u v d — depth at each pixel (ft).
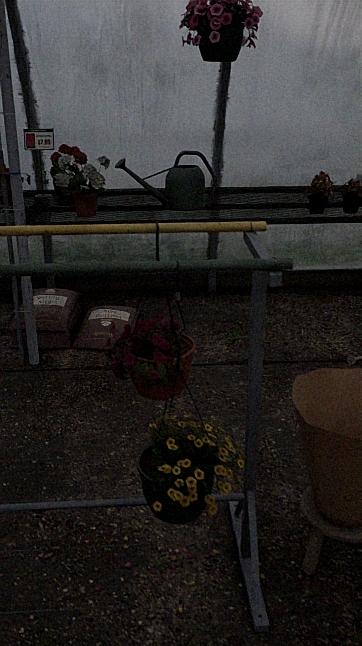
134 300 16.574
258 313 7.033
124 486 9.802
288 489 9.744
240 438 10.964
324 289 17.237
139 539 8.779
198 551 8.579
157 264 6.078
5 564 8.362
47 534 8.863
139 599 7.851
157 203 13.973
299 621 7.562
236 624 7.522
